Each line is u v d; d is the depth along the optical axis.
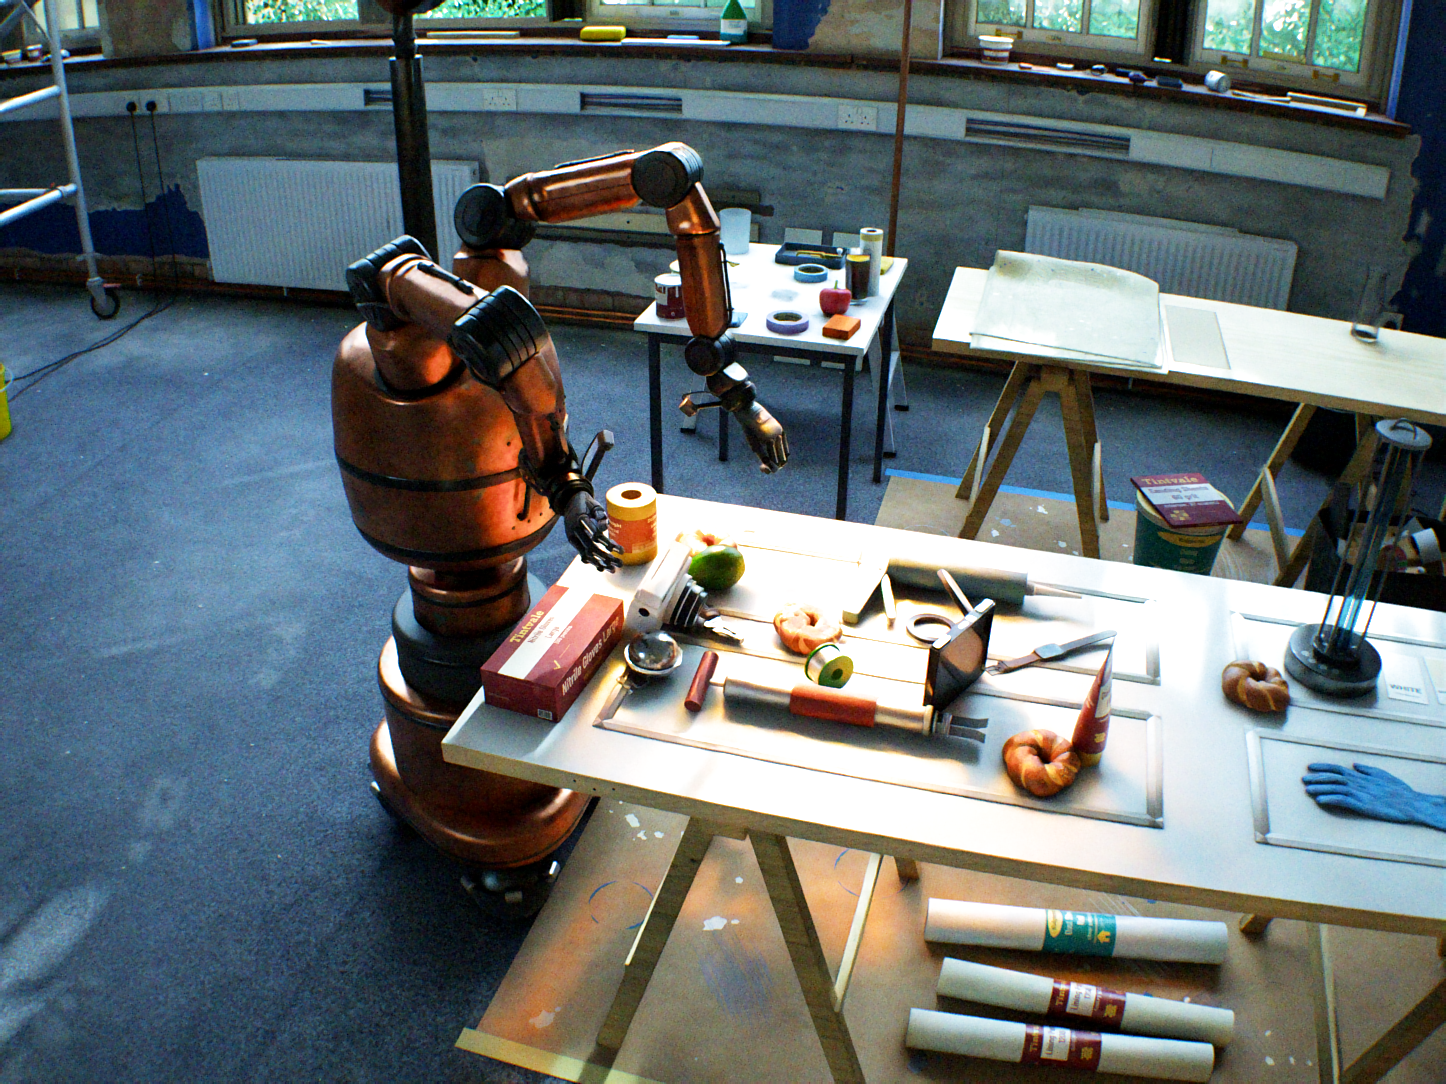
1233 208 4.057
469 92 4.622
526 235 1.995
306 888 2.353
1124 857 1.439
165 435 4.193
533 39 4.559
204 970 2.146
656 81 4.447
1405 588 2.513
